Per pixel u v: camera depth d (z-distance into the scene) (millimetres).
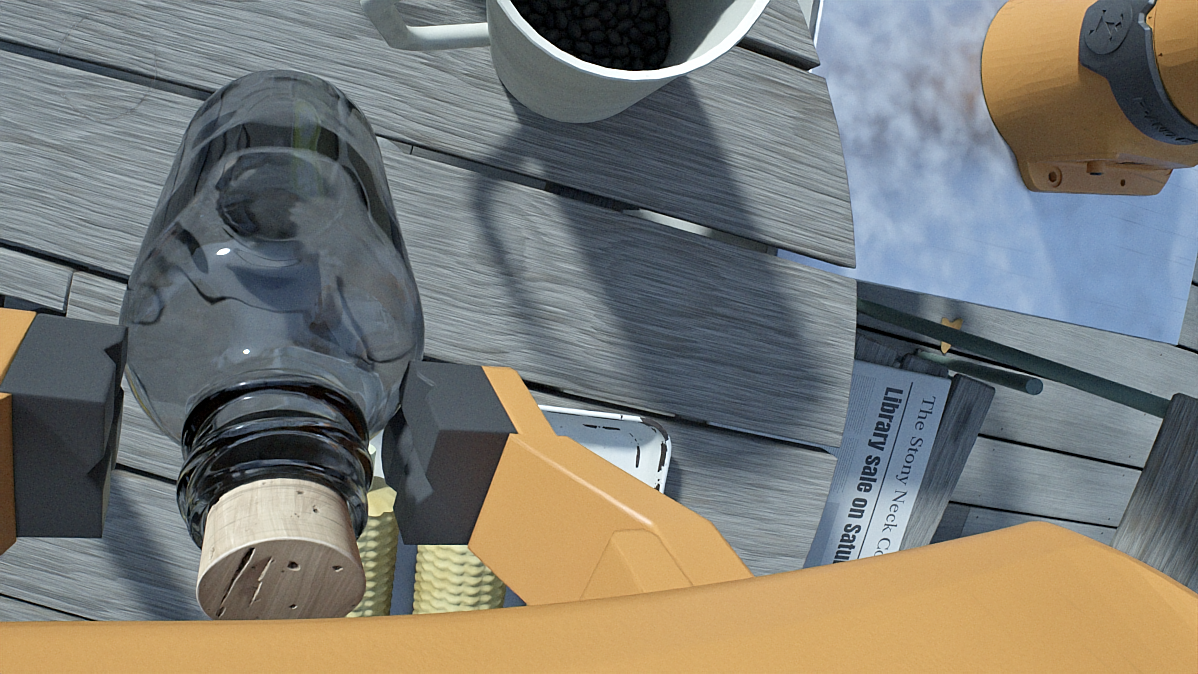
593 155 377
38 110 329
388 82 358
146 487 357
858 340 697
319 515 58
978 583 61
